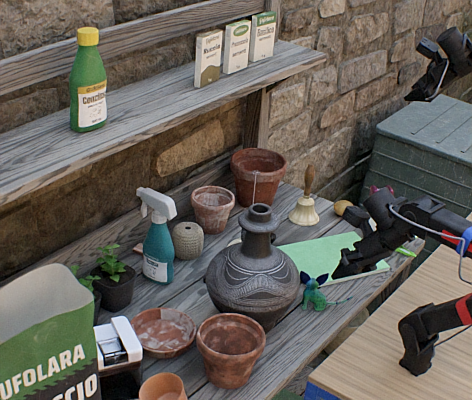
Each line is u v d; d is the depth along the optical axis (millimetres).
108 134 1344
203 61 1549
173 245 1721
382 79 2740
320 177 2598
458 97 3696
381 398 1429
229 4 1709
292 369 1428
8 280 1459
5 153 1252
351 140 2730
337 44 2336
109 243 1683
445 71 1686
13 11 1261
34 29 1318
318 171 2564
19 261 1507
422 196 1399
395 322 1647
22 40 1305
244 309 1420
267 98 1970
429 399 1430
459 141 2568
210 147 1953
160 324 1509
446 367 1518
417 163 2570
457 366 1522
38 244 1558
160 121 1409
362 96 2639
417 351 1448
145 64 1621
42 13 1319
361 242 1488
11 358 938
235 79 1635
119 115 1421
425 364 1483
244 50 1678
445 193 2538
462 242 1291
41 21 1324
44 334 966
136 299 1587
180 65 1726
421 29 2919
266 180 1879
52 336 982
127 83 1594
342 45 2393
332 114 2491
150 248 1604
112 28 1432
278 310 1439
